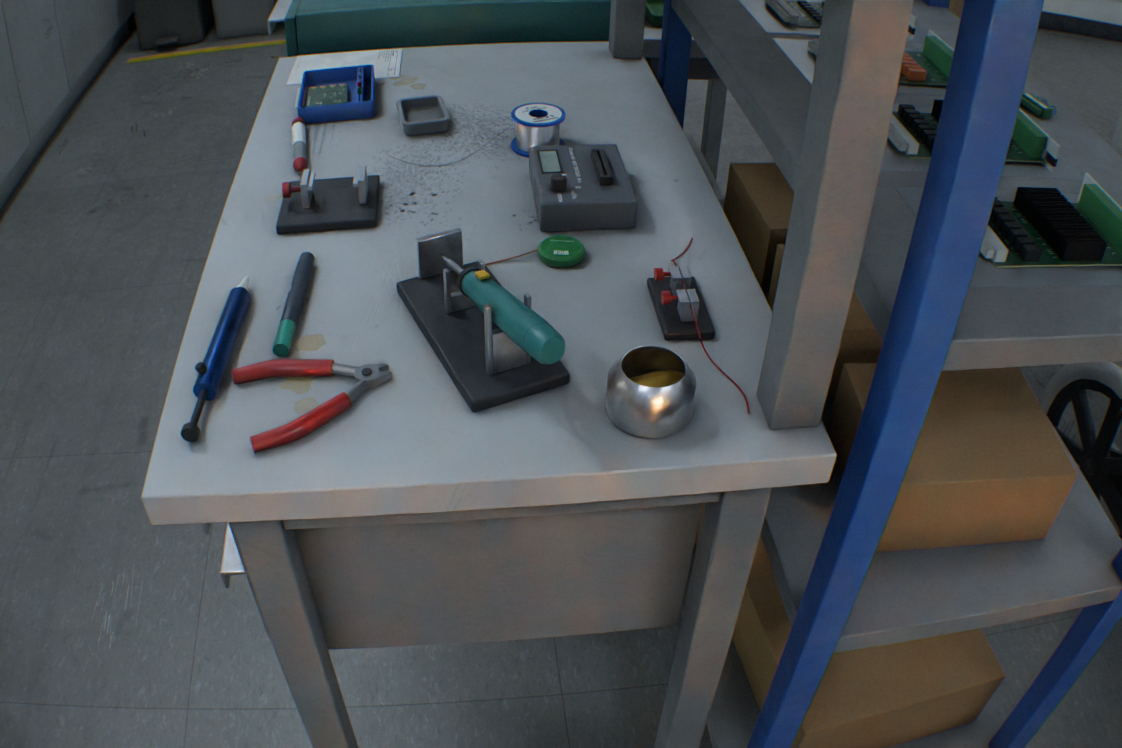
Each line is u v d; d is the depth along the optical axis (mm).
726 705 1248
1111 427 1535
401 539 795
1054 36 4245
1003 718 1434
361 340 768
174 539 1674
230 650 1502
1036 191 768
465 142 1035
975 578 914
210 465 656
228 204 930
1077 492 1007
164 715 1394
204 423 689
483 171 985
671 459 679
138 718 1383
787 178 843
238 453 667
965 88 512
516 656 1531
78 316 2177
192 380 725
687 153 1032
